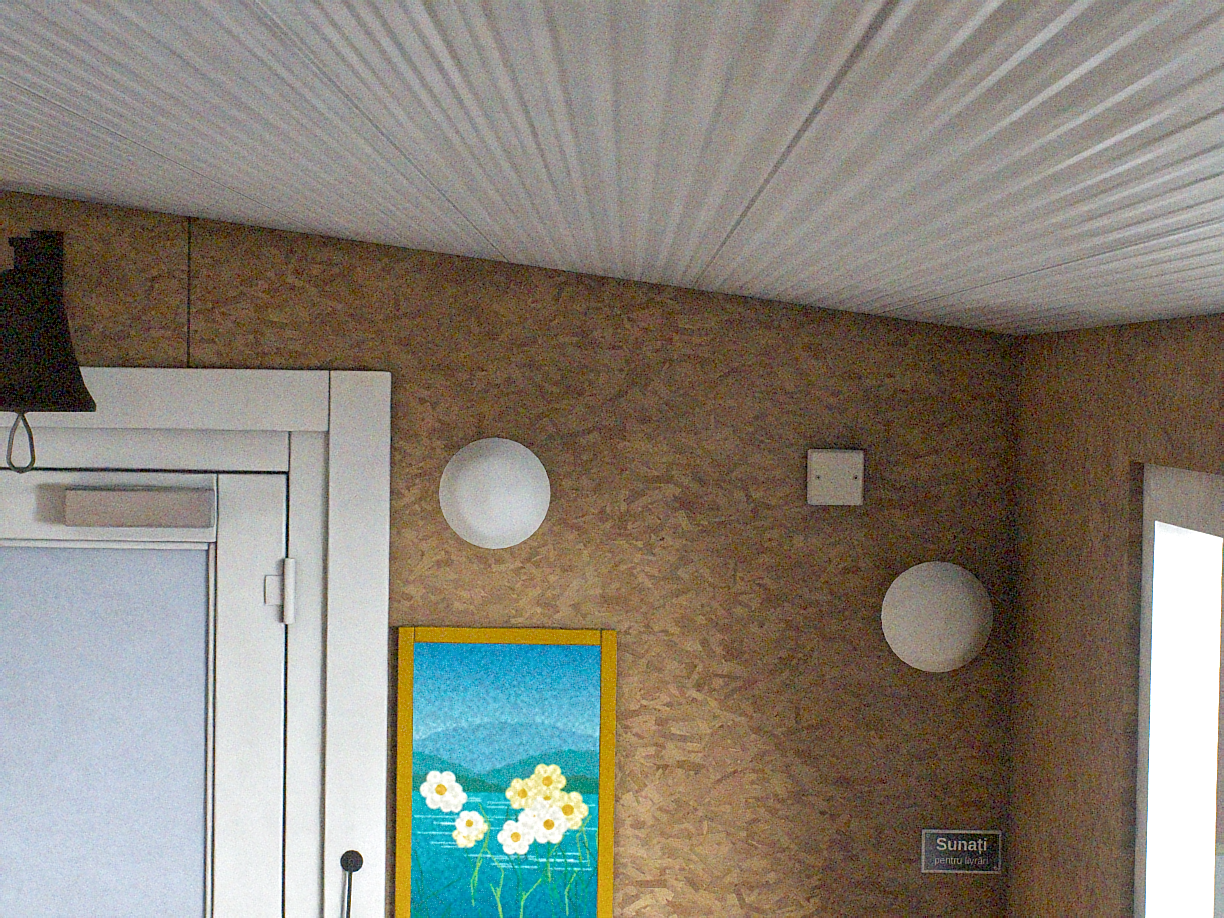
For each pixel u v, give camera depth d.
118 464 3.262
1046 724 2.994
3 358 3.052
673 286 3.249
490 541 3.119
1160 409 2.383
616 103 1.200
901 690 3.266
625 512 3.260
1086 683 2.741
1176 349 2.318
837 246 2.006
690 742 3.270
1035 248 1.729
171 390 3.245
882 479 3.256
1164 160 1.112
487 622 3.267
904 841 3.273
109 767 3.294
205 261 3.252
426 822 3.258
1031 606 3.118
